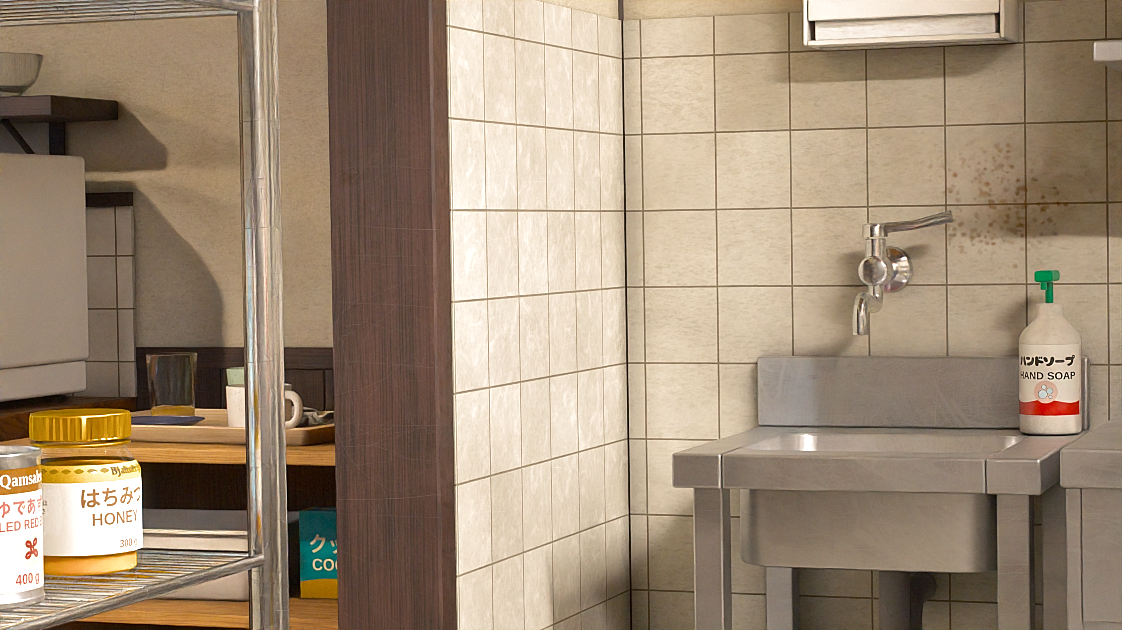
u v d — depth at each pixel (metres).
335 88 2.685
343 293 2.691
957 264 3.114
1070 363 2.973
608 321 3.197
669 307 3.244
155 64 3.491
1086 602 2.491
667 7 3.234
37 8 1.504
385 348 2.677
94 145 3.529
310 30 3.408
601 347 3.170
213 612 3.004
